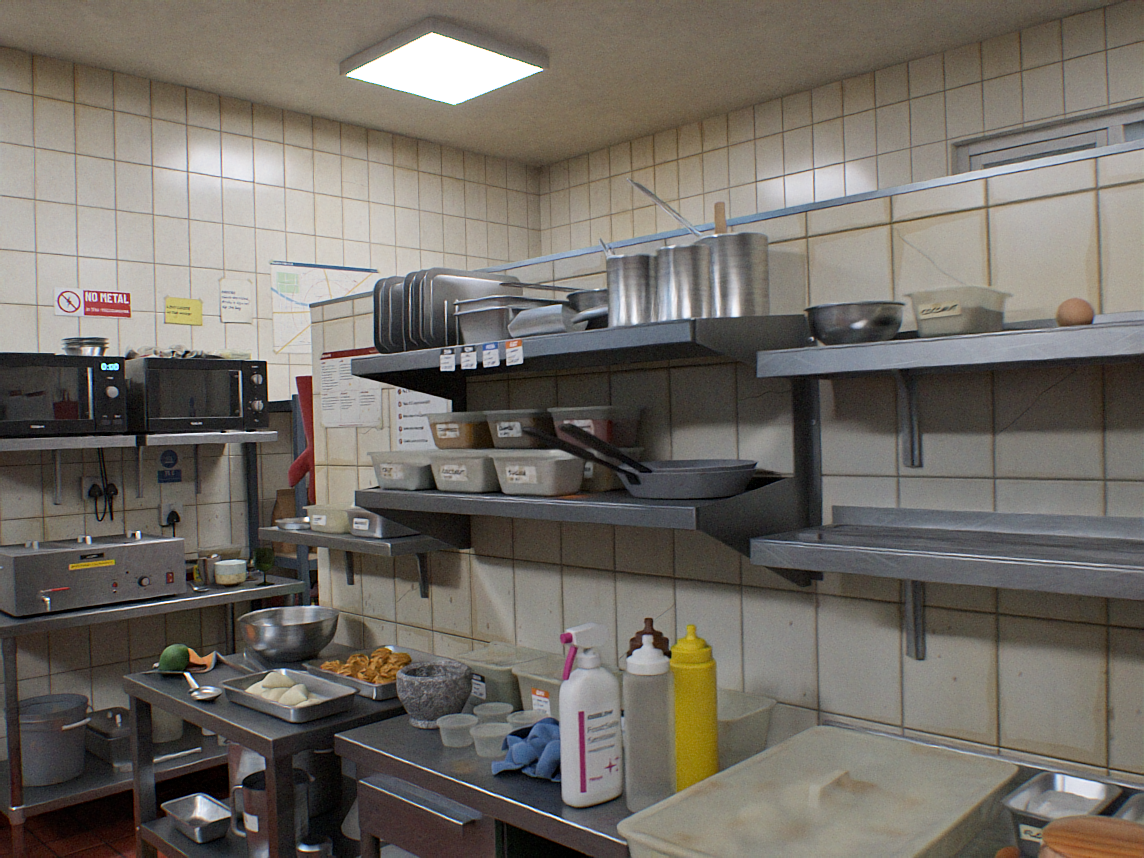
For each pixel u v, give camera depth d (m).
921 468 1.522
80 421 3.390
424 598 2.432
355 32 3.593
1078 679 1.365
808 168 4.382
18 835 3.059
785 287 1.686
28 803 3.102
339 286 4.636
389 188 4.851
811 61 4.015
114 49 3.660
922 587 1.526
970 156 3.944
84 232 3.800
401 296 2.039
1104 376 1.333
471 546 2.298
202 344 4.146
